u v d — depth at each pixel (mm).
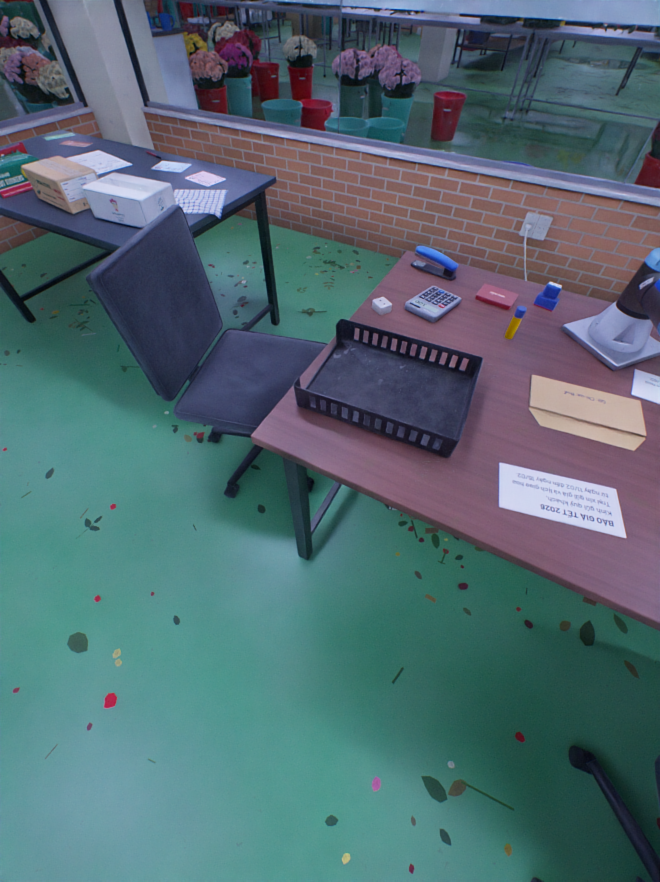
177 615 1232
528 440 755
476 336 961
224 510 1467
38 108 3749
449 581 1312
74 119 2749
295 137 2456
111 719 1063
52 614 1228
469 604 1266
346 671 1143
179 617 1228
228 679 1125
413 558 1361
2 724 1052
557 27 4595
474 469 710
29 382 1884
